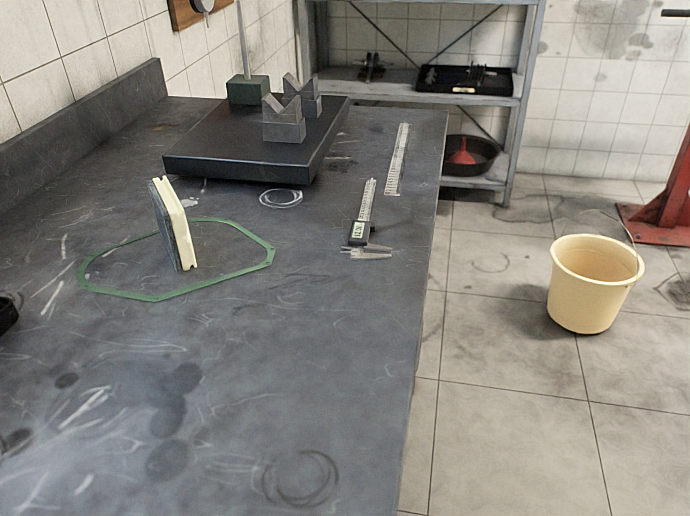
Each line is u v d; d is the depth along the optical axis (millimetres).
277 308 654
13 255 757
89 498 457
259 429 511
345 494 456
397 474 470
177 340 612
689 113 2508
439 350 1798
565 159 2755
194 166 905
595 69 2479
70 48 990
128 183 929
